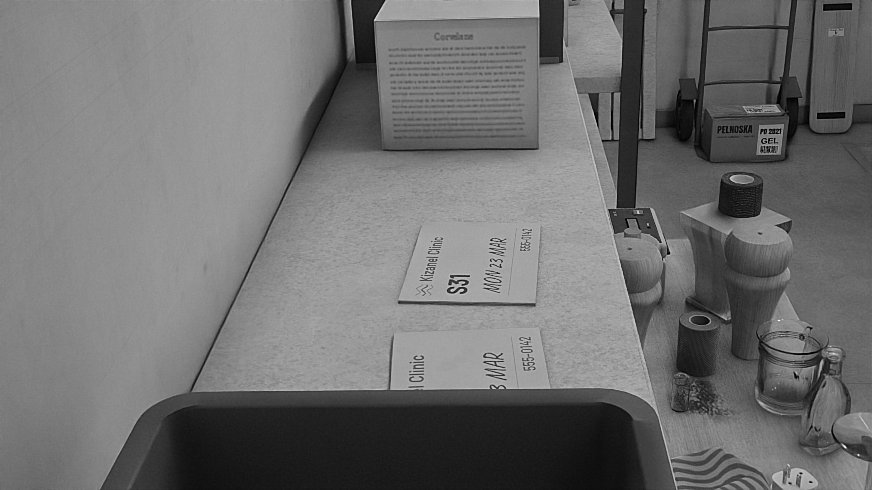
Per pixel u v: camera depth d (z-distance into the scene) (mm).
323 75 883
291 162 740
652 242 1487
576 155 753
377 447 346
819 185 4305
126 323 411
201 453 350
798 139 4814
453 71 747
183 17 492
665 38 4868
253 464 351
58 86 351
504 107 756
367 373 496
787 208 4106
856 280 3535
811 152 4655
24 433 322
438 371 491
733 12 4800
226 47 569
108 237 393
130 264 416
